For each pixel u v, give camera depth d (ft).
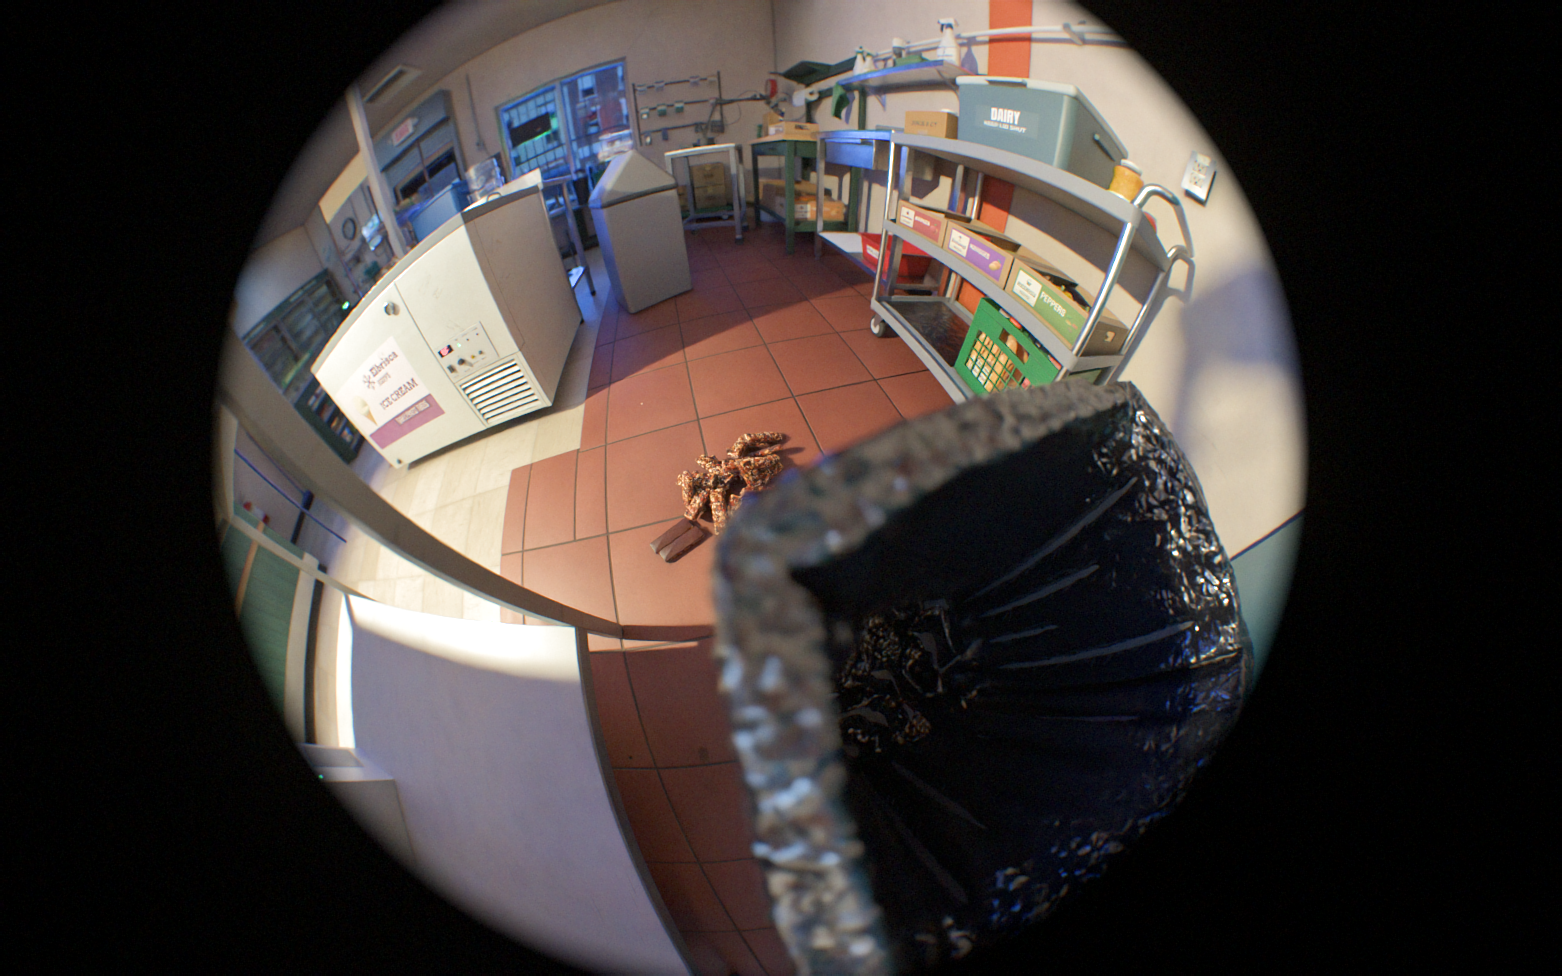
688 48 3.561
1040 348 2.380
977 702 1.378
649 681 1.786
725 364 3.748
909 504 0.413
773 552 0.372
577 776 0.813
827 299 4.704
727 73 4.752
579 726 1.030
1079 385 0.568
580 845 0.459
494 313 2.121
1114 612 0.622
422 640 1.081
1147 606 0.429
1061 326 1.353
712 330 4.227
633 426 3.229
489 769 0.640
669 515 2.613
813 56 3.143
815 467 0.425
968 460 0.436
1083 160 0.544
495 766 0.676
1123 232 0.491
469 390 2.624
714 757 1.430
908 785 0.743
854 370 3.613
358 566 1.809
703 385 3.542
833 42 2.325
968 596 1.850
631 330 4.419
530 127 4.145
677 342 4.100
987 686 1.488
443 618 1.252
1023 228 2.112
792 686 0.280
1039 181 0.902
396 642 0.964
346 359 1.196
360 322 1.115
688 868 0.688
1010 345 2.089
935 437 0.464
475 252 1.573
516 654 1.233
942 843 0.284
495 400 2.887
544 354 3.134
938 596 1.807
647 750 1.428
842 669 1.763
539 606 1.154
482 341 2.264
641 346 4.117
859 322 4.271
